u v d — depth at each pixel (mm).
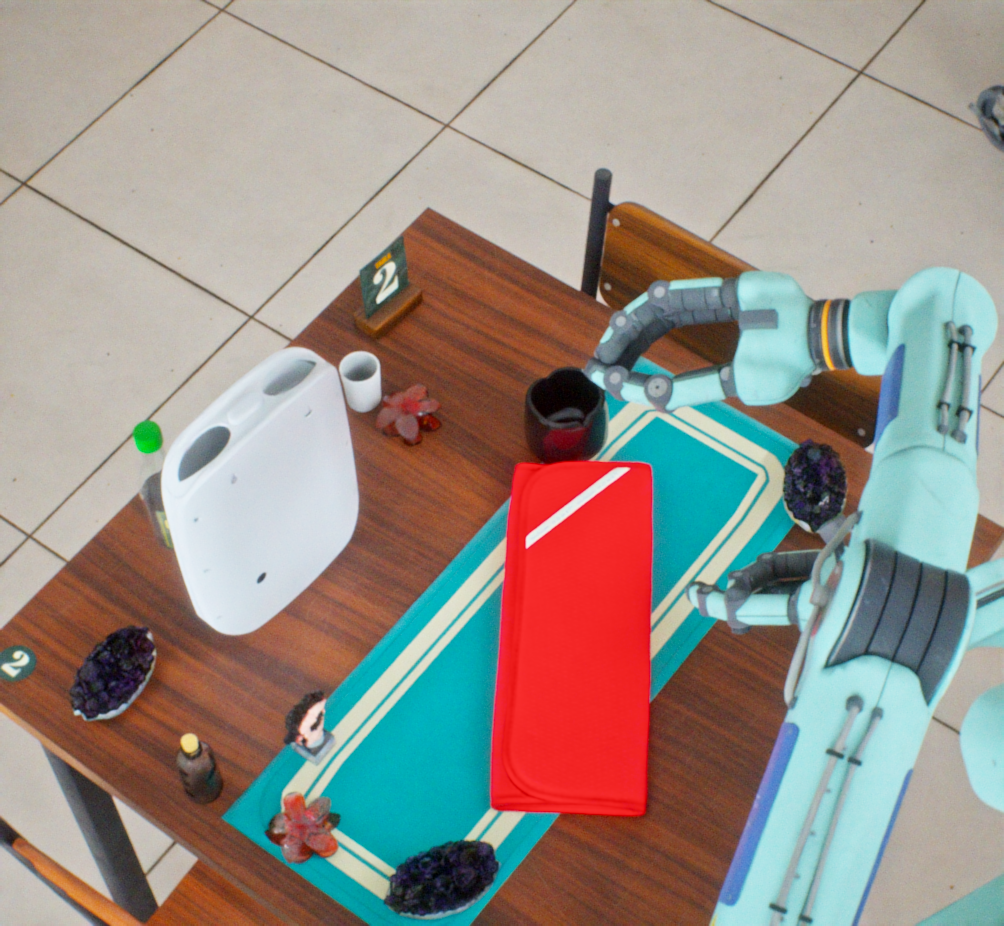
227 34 3874
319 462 2172
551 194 3619
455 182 3643
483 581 2292
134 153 3712
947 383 1618
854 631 1450
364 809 2142
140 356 3451
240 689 2229
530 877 2095
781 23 3838
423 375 2457
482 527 2334
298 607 2284
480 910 2075
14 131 3755
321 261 3552
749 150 3661
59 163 3705
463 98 3757
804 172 3628
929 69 3759
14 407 3401
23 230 3619
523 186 3632
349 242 3574
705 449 2380
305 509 2201
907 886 2875
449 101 3754
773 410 2410
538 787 2115
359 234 3583
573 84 3767
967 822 2926
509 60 3808
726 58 3792
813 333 1773
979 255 3509
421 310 2513
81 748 2196
